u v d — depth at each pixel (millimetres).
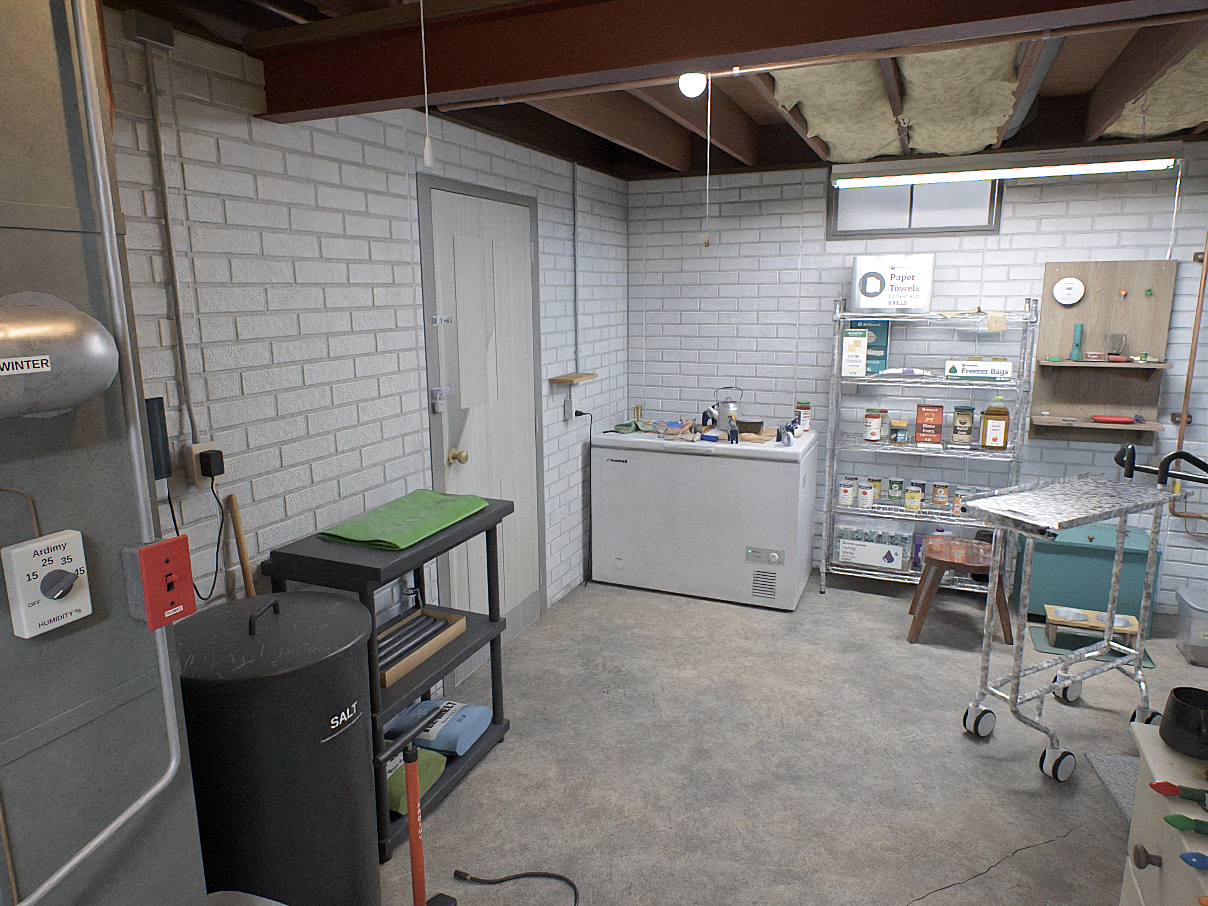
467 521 2429
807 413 4196
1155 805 1295
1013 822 2377
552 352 3826
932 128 3280
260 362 2169
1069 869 2184
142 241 1824
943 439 4127
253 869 1699
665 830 2358
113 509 1009
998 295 3903
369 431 2613
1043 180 3734
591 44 1732
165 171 1844
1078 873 2169
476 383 3198
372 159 2533
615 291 4518
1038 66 2486
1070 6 1335
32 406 821
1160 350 3639
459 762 2584
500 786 2575
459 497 2574
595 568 4320
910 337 4101
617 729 2901
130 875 1068
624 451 4117
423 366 2865
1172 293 3580
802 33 1555
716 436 3961
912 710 3011
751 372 4477
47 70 899
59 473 943
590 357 4255
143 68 1797
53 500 939
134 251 1812
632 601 4089
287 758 1673
